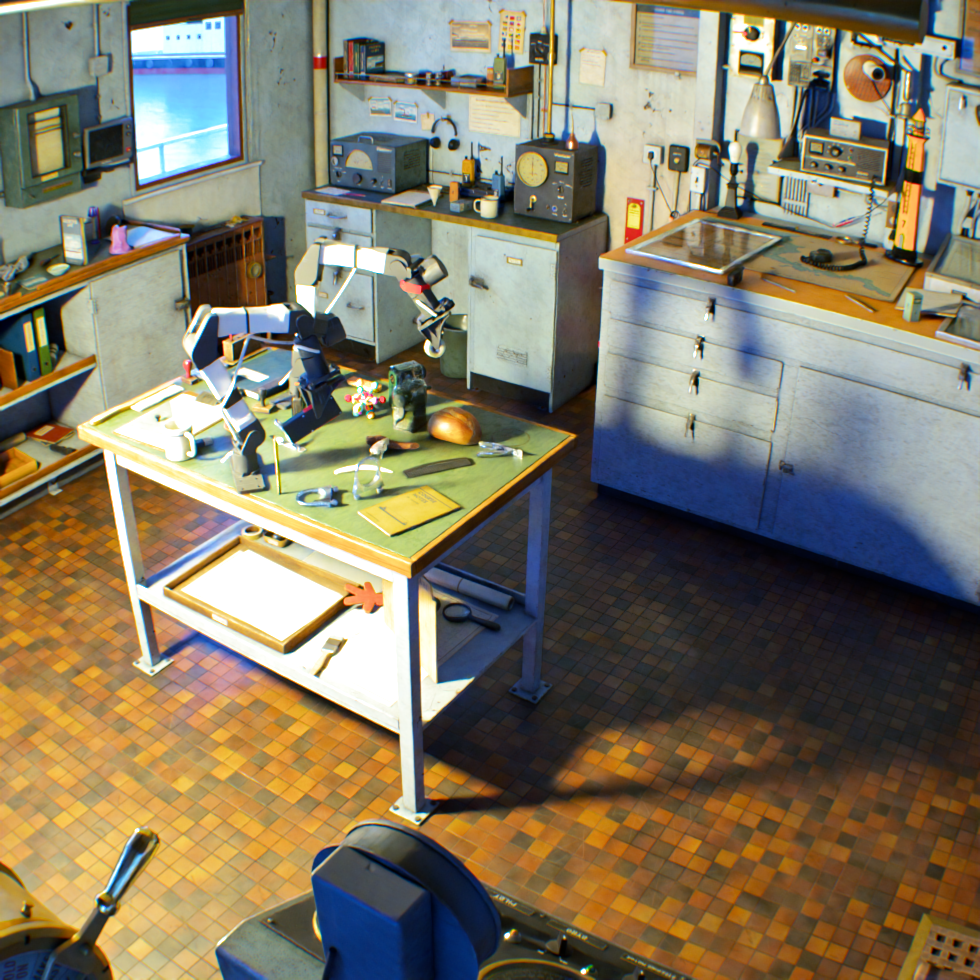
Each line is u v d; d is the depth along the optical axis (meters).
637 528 4.059
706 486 3.952
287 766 2.887
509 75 4.606
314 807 2.751
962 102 3.556
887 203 4.107
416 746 2.627
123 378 4.324
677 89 4.424
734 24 4.053
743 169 4.410
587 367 5.144
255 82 5.074
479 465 2.661
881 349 3.342
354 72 5.120
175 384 3.080
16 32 3.760
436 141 5.186
